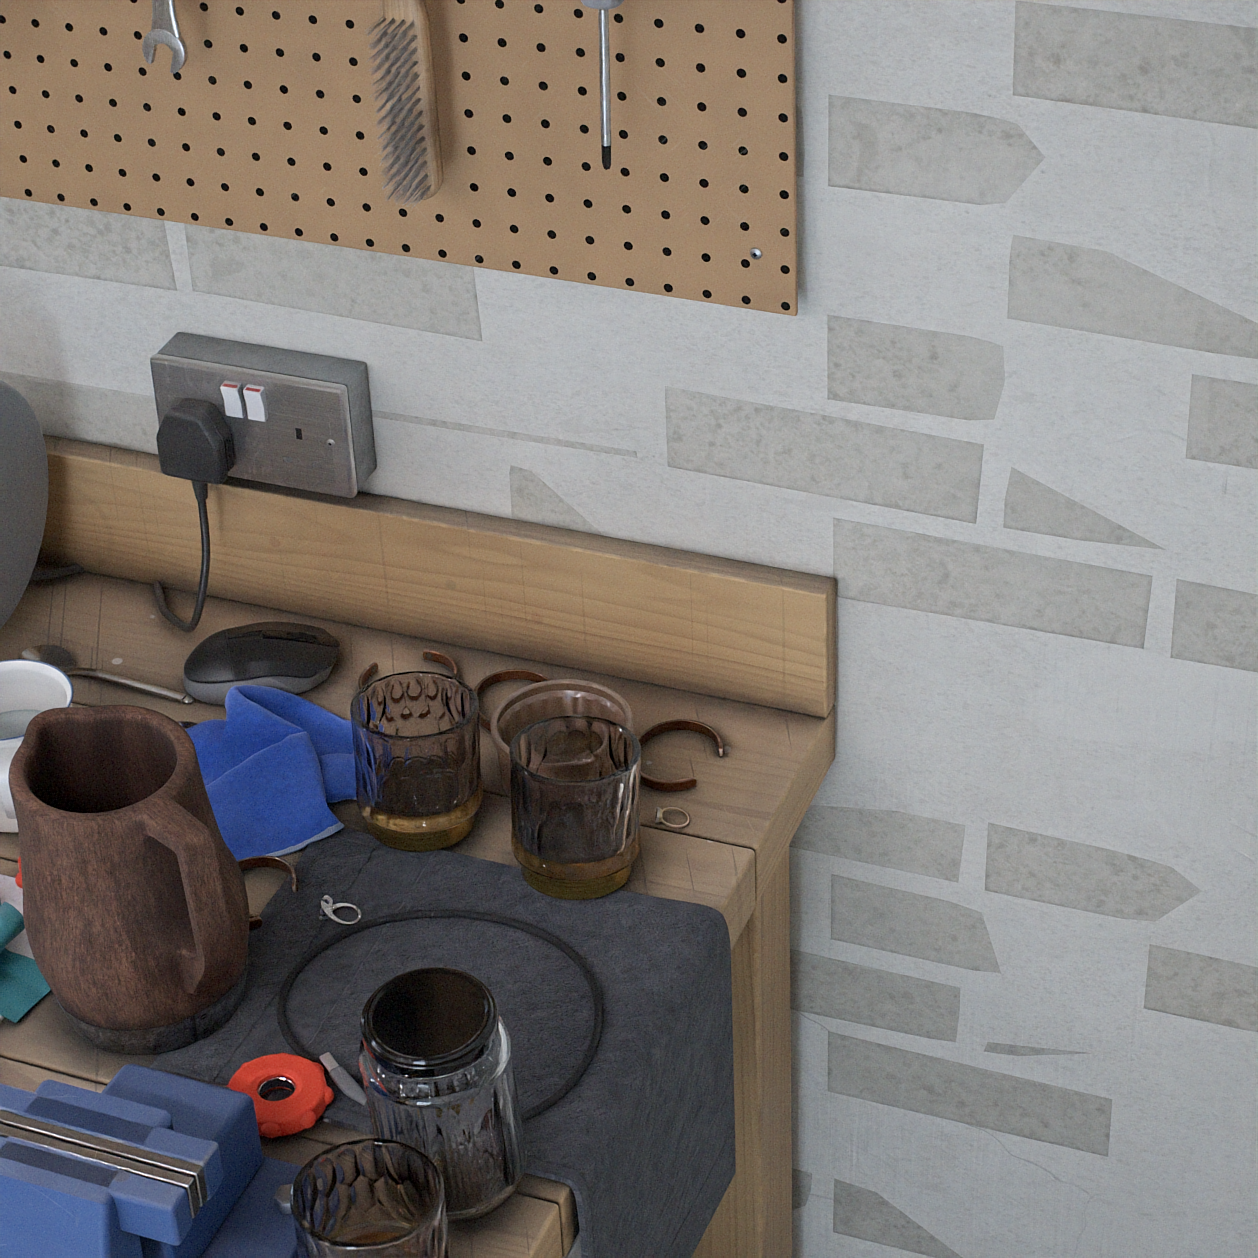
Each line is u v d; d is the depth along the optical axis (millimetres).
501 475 2059
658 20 1793
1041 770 2031
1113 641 1951
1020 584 1952
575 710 2011
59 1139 1566
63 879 1722
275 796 1970
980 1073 2205
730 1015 1918
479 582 2083
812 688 2028
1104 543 1913
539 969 1840
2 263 2114
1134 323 1817
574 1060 1774
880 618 2010
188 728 2027
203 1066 1781
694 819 1959
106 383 2142
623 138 1848
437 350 2020
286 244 2015
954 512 1940
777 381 1935
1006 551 1942
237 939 1780
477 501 2079
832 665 2028
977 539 1946
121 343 2116
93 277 2092
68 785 1795
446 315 2000
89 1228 1532
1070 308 1828
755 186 1833
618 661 2077
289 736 1996
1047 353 1851
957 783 2063
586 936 1863
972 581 1965
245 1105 1661
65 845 1707
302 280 2027
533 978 1834
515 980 1833
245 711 2005
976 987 2160
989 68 1758
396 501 2091
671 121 1829
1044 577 1943
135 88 1959
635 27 1801
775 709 2051
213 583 2174
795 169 1819
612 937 1861
